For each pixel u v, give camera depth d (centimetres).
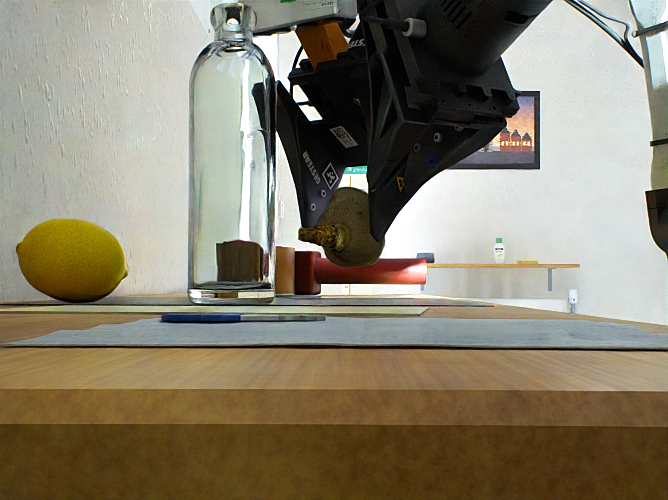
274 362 16.7
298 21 64.9
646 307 490.0
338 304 60.8
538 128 491.9
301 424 12.1
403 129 57.8
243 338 22.4
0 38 73.0
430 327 27.2
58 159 87.5
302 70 70.7
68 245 58.4
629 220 491.6
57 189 87.2
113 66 108.2
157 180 133.4
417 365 16.2
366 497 12.0
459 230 492.2
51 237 58.4
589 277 490.8
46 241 58.2
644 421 12.1
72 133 92.0
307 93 72.8
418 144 64.3
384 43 59.0
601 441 12.0
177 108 149.3
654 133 90.2
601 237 491.4
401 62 59.7
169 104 142.5
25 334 25.8
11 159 75.3
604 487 12.0
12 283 75.5
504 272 491.3
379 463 12.0
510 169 493.1
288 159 72.1
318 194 73.2
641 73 494.3
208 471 12.0
